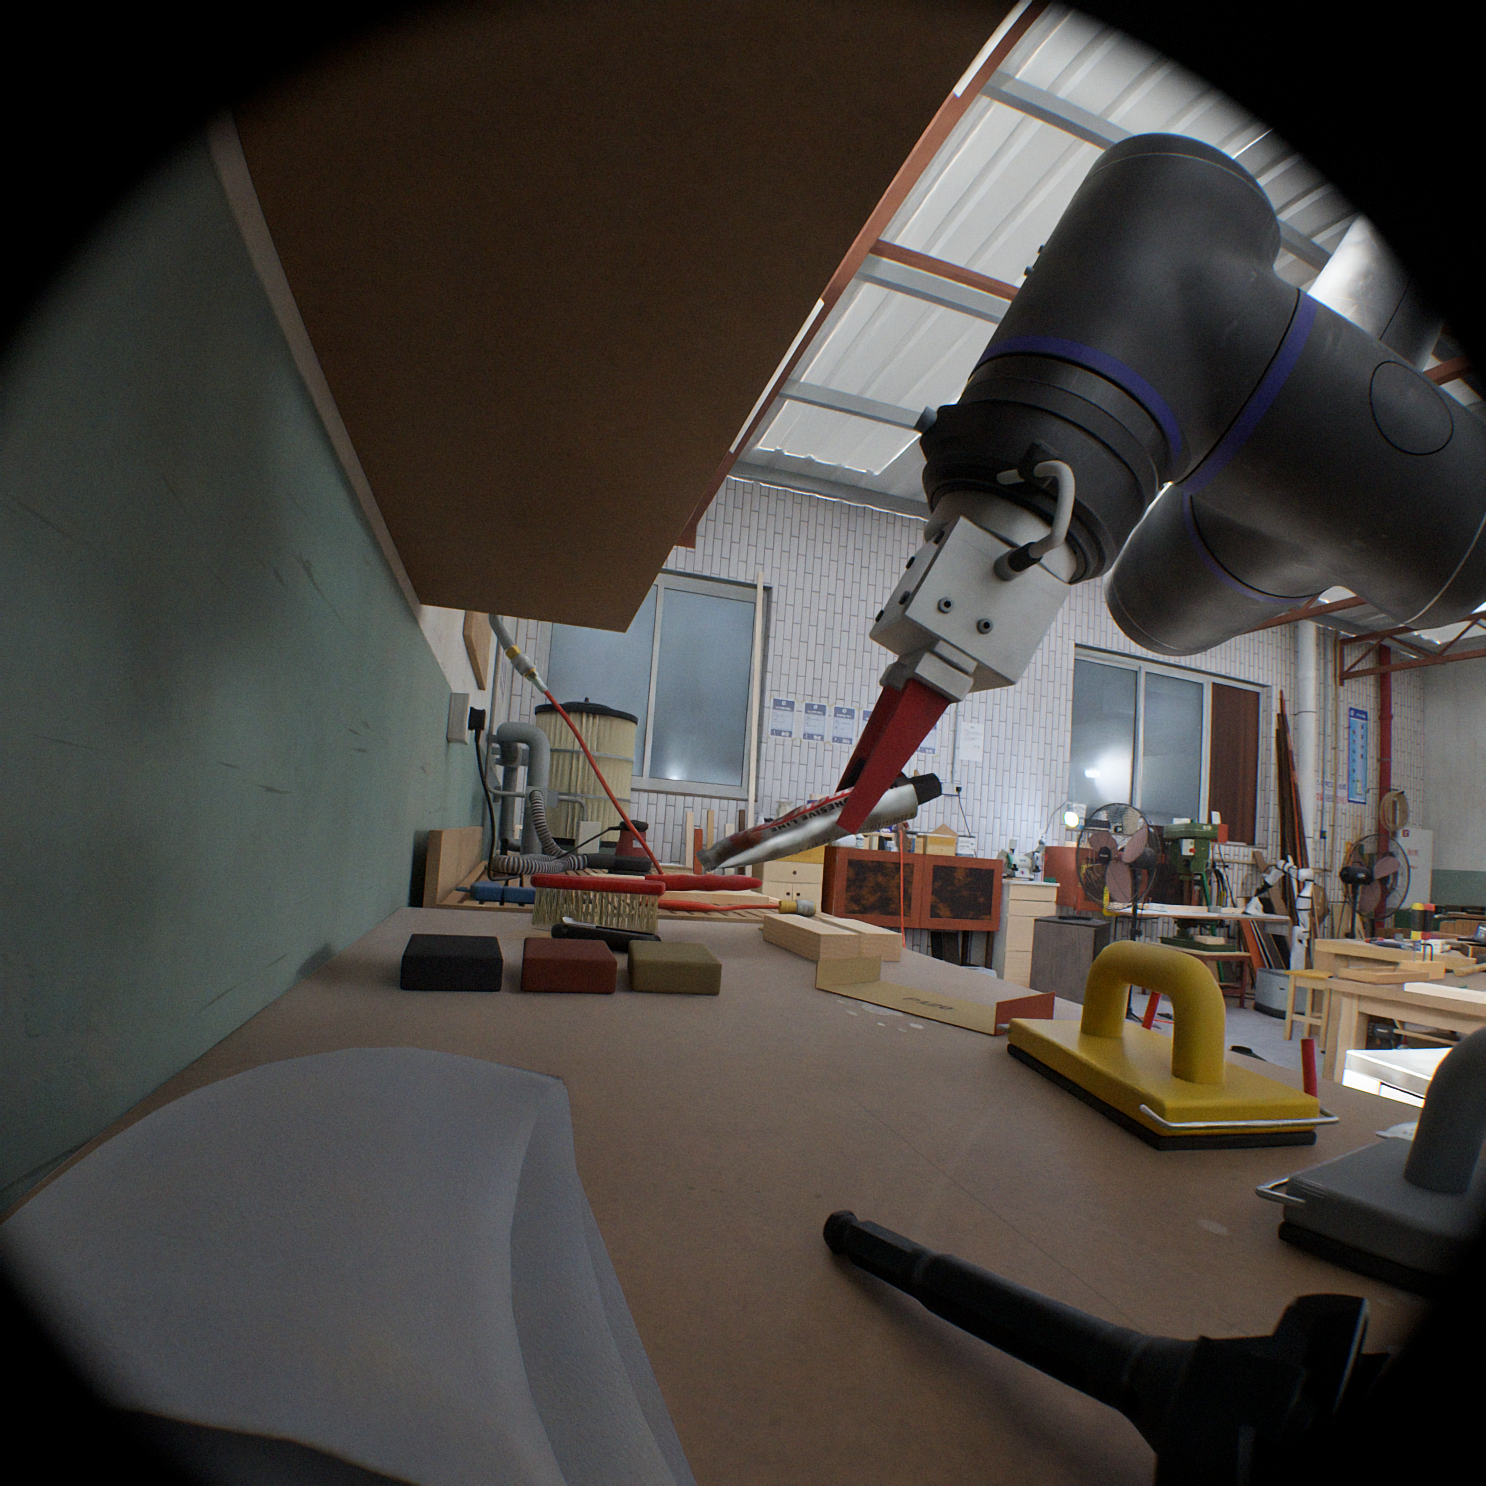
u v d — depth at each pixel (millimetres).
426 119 236
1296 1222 217
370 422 464
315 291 334
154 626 255
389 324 362
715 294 333
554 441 482
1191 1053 336
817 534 5623
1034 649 300
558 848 2134
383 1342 96
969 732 5945
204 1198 106
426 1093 201
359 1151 146
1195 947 5351
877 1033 489
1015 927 5519
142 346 213
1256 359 269
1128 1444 135
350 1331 93
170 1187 110
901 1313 185
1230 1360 101
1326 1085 404
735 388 410
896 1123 327
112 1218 99
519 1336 143
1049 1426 143
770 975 672
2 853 177
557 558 702
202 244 234
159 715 267
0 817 176
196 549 282
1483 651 5725
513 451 498
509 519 616
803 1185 260
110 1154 130
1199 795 6751
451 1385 100
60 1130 207
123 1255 89
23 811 186
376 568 625
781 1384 156
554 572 742
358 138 242
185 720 291
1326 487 280
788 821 325
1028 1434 141
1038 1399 152
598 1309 162
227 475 301
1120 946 408
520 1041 408
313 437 410
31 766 189
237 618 335
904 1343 173
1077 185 2600
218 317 263
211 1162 119
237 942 372
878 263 3162
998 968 5553
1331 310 269
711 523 5399
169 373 235
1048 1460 132
